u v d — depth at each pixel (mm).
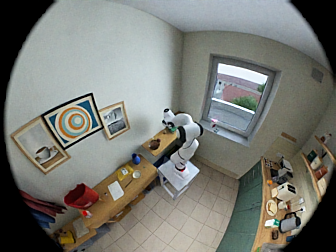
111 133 762
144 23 531
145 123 1139
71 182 439
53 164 294
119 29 419
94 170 675
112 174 874
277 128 736
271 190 508
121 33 452
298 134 497
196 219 929
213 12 400
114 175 869
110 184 760
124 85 715
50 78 206
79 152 517
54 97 270
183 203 1191
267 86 769
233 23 466
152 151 1130
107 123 697
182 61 1248
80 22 178
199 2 311
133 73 736
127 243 491
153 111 1183
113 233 569
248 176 1136
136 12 408
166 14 525
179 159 746
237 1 179
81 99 444
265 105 887
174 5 382
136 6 352
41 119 206
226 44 764
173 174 968
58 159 339
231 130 1429
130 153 1085
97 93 541
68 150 425
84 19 184
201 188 1426
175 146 2183
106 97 618
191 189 1420
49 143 273
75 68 329
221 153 1532
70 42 212
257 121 1061
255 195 672
